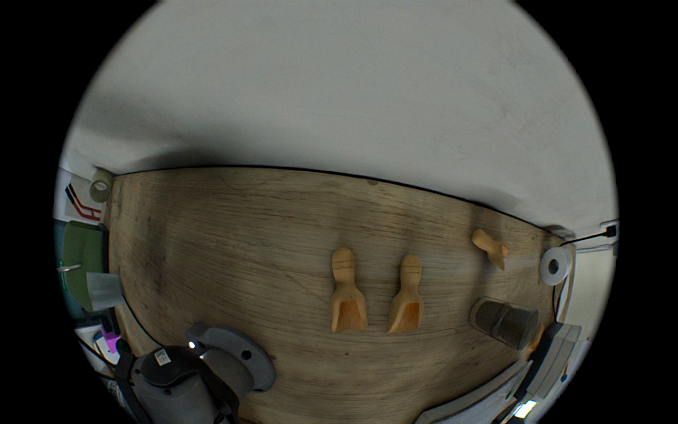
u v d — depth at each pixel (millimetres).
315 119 91
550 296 133
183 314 135
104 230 120
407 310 137
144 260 142
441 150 95
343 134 103
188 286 142
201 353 105
